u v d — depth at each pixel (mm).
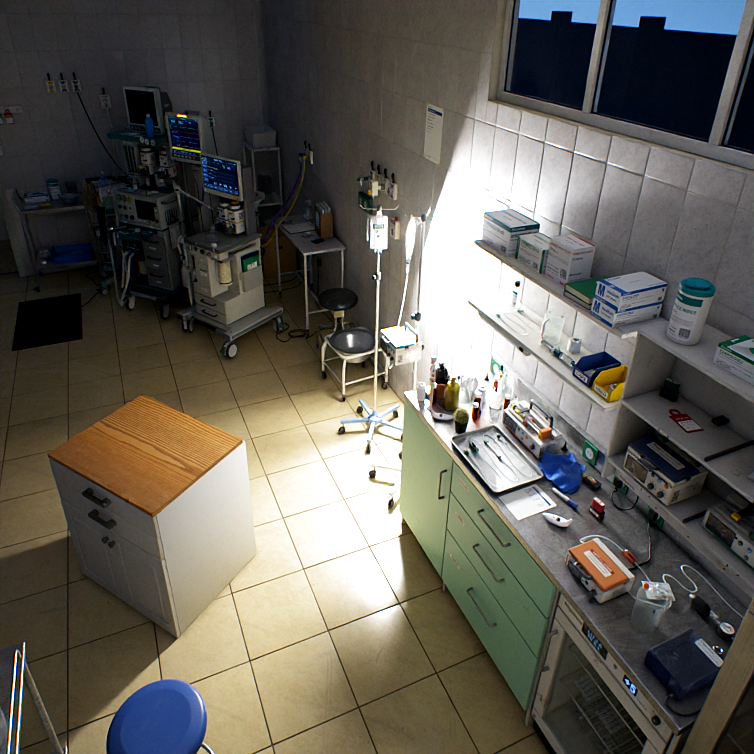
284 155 6738
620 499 2618
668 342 2023
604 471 2402
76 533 3223
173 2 6227
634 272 2409
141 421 3232
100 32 6087
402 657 3002
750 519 1978
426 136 3743
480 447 2896
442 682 2897
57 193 6410
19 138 6205
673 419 2133
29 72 5996
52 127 6280
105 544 3081
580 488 2672
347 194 5165
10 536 3616
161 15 6235
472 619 3003
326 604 3253
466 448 2888
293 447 4359
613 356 2597
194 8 6326
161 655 2991
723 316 2080
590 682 2681
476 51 3119
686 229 2154
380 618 3187
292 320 6016
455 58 3304
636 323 2274
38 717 2728
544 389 3090
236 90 6842
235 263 5321
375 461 4244
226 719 2735
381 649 3037
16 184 6374
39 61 5991
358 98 4597
